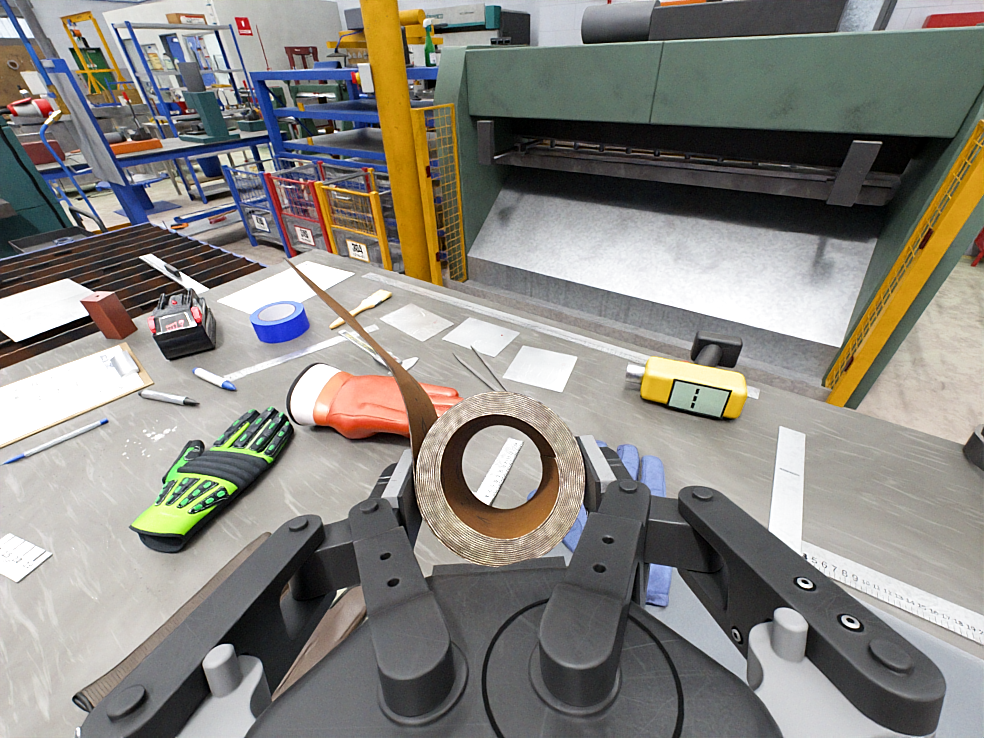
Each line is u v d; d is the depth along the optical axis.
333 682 0.070
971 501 0.559
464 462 0.637
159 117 4.769
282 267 1.268
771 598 0.080
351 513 0.118
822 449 0.638
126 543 0.544
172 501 0.540
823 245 2.033
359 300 1.078
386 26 2.077
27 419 0.738
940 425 1.870
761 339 2.041
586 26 2.074
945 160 1.445
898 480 0.589
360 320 0.995
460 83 2.295
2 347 1.152
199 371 0.820
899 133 1.500
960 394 2.030
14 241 2.008
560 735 0.059
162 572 0.511
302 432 0.698
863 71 1.473
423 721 0.062
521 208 2.819
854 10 5.608
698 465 0.620
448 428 0.144
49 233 2.097
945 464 0.609
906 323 1.688
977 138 1.342
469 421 0.148
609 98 1.968
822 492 0.576
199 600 0.469
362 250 3.027
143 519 0.522
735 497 0.574
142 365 0.869
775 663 0.073
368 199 3.414
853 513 0.549
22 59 6.432
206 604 0.089
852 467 0.609
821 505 0.560
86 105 1.902
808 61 1.536
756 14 1.619
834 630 0.070
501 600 0.084
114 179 2.030
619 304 2.387
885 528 0.531
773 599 0.080
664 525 0.110
